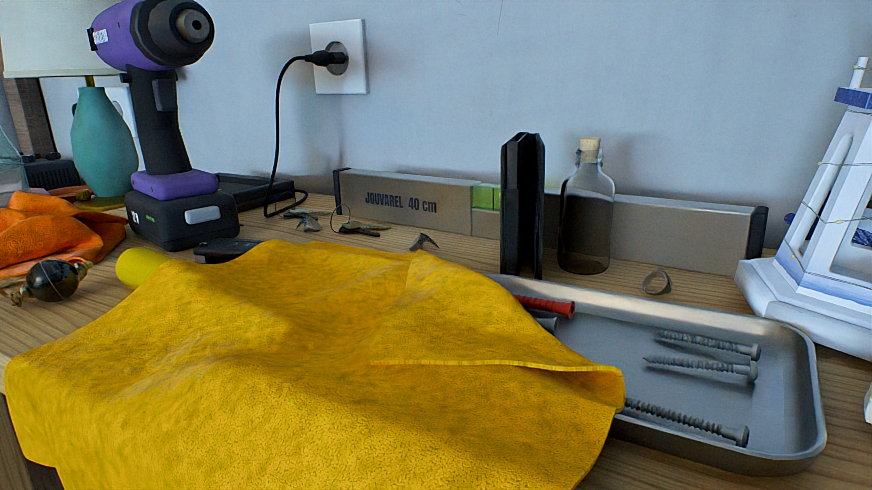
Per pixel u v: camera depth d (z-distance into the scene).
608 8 0.494
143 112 0.508
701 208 0.397
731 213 0.386
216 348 0.293
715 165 0.484
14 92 1.072
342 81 0.670
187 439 0.227
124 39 0.452
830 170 0.305
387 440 0.194
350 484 0.188
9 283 0.428
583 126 0.537
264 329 0.304
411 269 0.399
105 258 0.489
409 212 0.553
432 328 0.298
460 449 0.187
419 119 0.637
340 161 0.721
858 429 0.232
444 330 0.299
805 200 0.320
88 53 0.719
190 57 0.458
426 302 0.324
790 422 0.231
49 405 0.279
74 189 0.970
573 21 0.514
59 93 1.066
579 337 0.312
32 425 0.305
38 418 0.300
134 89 0.499
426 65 0.611
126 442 0.245
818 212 0.323
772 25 0.434
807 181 0.450
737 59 0.453
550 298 0.357
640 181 0.522
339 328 0.328
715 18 0.453
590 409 0.221
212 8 0.770
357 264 0.432
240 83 0.782
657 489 0.202
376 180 0.567
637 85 0.500
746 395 0.253
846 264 0.342
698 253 0.406
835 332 0.281
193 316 0.339
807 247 0.304
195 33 0.412
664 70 0.484
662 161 0.506
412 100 0.634
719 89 0.466
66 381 0.284
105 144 0.799
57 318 0.367
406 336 0.284
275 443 0.208
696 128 0.483
